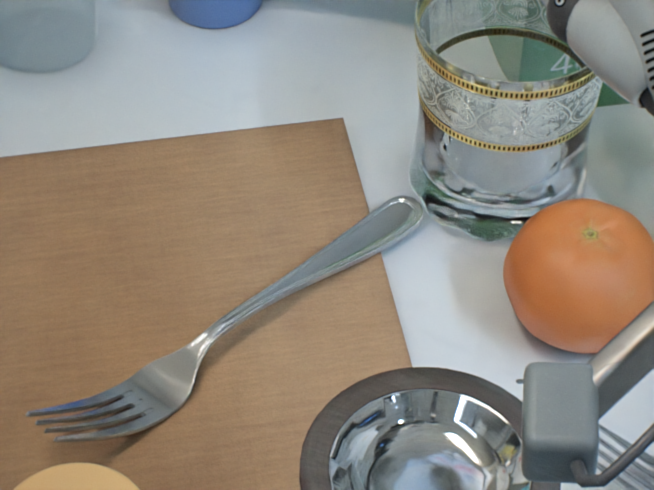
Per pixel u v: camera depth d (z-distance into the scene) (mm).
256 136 807
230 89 837
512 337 732
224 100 831
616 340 432
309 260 744
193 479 675
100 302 736
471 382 565
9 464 679
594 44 477
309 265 741
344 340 723
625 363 428
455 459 557
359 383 564
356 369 713
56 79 840
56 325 727
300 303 737
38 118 821
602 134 818
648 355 432
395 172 799
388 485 550
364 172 799
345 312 734
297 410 698
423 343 729
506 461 552
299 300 738
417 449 560
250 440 688
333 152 800
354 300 738
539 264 698
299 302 737
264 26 869
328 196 781
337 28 869
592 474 413
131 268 750
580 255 695
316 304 737
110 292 740
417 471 554
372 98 833
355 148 809
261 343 722
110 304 736
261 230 766
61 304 735
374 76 844
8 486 672
